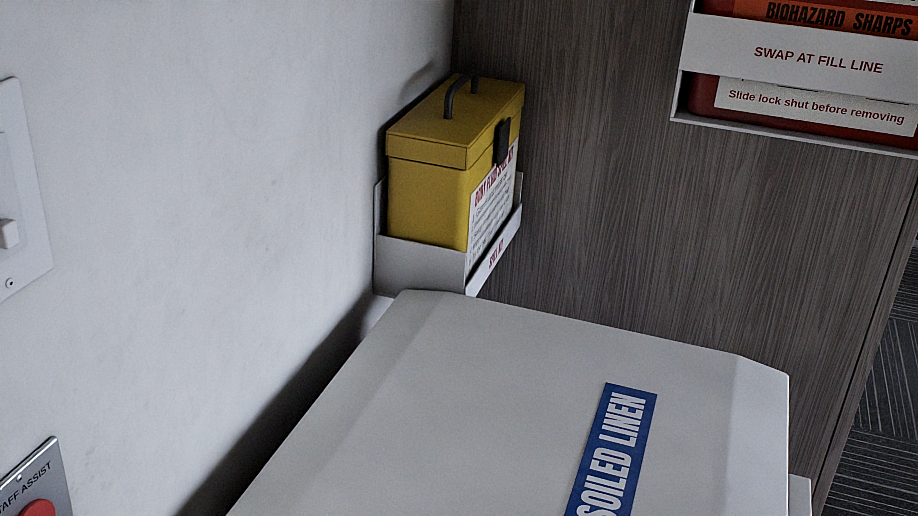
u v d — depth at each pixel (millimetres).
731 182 1120
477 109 1035
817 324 1169
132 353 613
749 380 891
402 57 994
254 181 728
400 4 956
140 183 583
